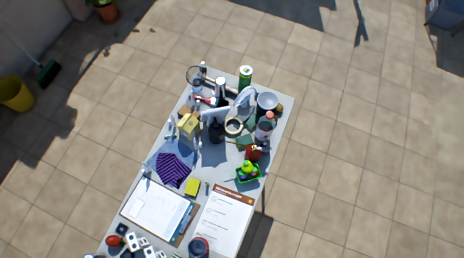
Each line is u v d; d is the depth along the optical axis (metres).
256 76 2.483
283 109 1.509
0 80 2.121
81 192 2.005
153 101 2.346
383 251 1.897
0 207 1.924
